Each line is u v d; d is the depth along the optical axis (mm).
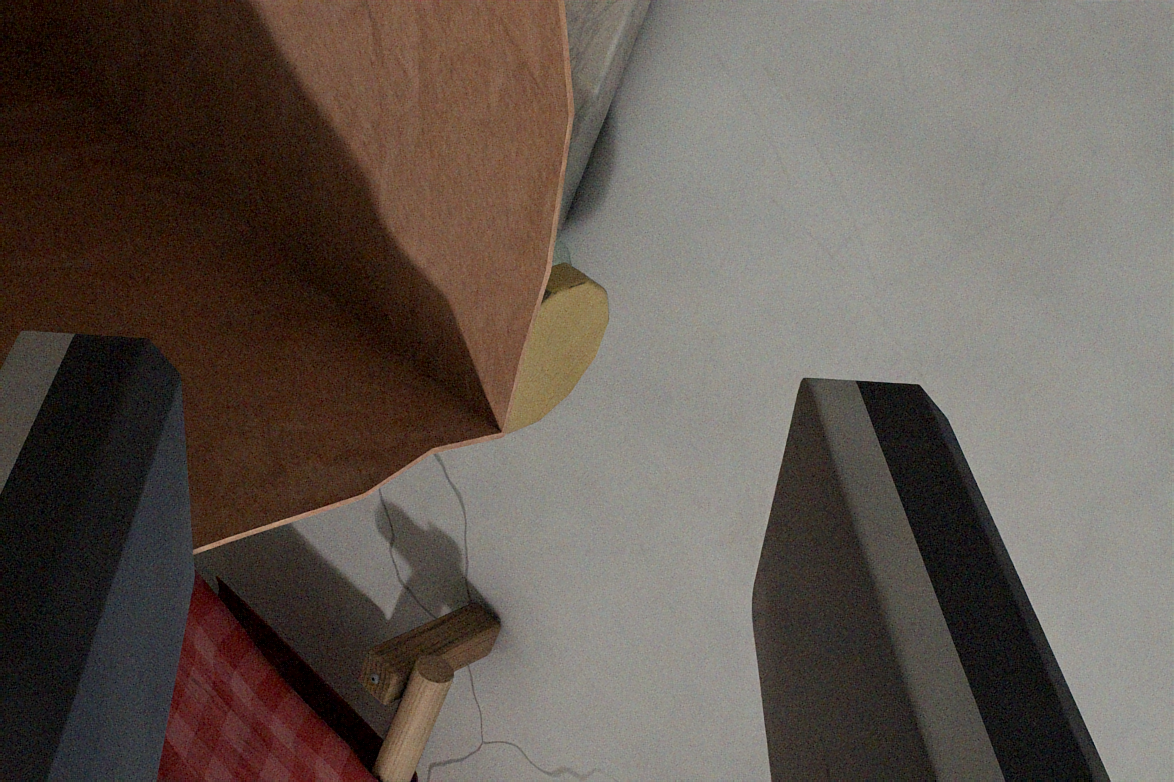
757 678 809
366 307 256
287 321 249
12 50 292
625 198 799
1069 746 70
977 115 679
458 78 225
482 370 242
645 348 810
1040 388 686
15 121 272
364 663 852
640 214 795
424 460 922
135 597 83
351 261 254
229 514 206
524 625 900
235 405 224
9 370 88
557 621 884
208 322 241
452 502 915
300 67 248
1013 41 663
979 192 685
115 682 79
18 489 79
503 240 229
